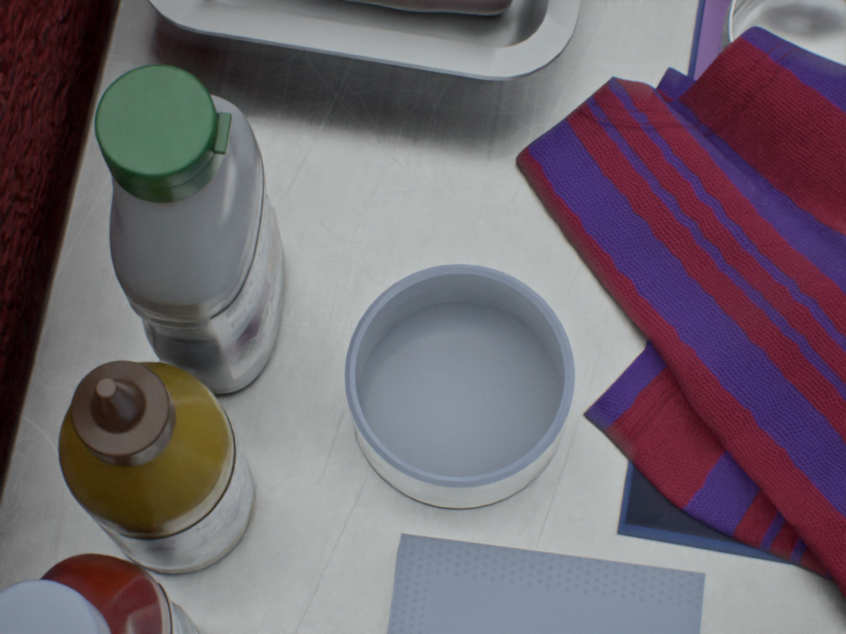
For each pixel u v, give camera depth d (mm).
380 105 872
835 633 807
